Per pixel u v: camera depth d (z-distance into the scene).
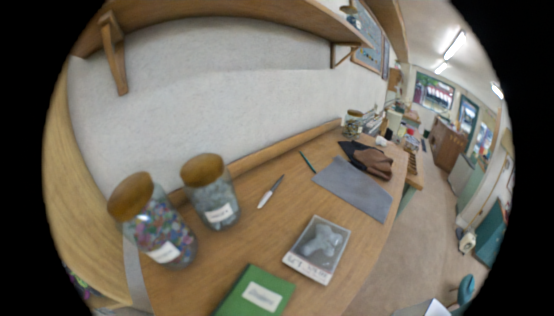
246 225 0.289
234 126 0.372
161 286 0.151
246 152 0.438
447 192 1.312
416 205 1.291
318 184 0.386
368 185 0.356
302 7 0.183
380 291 0.669
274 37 0.313
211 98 0.296
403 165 0.442
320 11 0.193
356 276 0.184
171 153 0.282
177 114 0.257
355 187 0.360
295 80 0.440
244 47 0.281
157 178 0.274
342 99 0.711
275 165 0.463
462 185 1.044
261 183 0.396
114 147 0.171
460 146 1.268
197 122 0.299
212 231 0.273
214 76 0.275
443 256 0.623
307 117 0.568
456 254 0.517
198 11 0.145
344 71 0.615
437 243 0.785
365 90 0.917
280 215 0.310
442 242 0.758
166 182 0.295
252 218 0.304
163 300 0.128
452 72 1.124
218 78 0.283
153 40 0.139
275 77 0.385
